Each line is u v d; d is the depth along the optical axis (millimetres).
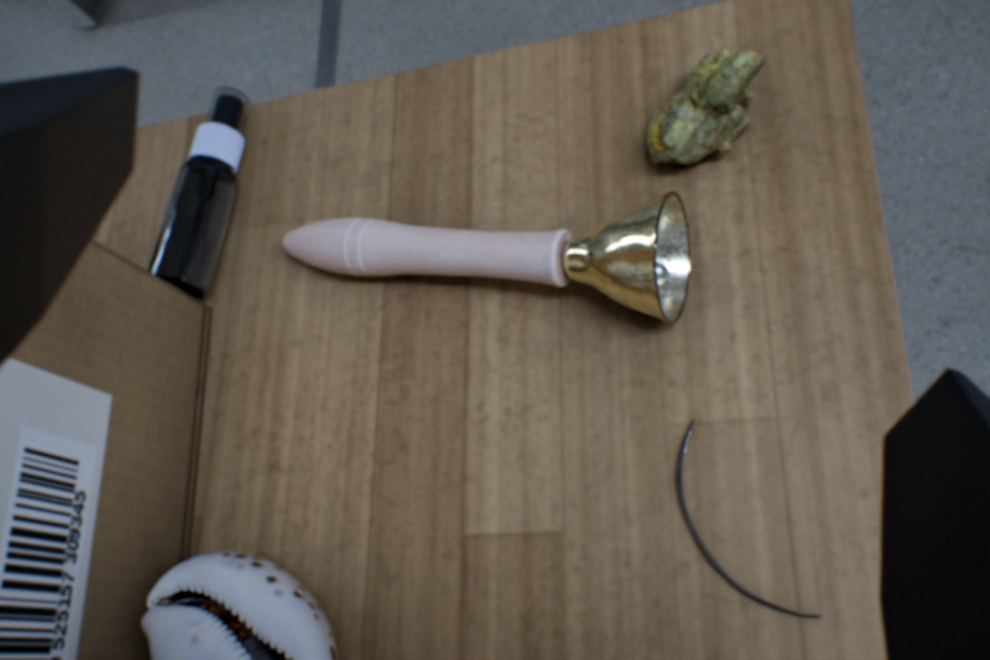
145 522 359
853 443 309
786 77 366
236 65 1757
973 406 76
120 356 360
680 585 312
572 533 331
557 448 344
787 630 296
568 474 339
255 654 322
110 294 360
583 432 343
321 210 423
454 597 337
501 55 419
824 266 334
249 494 383
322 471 375
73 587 320
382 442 370
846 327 323
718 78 332
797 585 300
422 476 359
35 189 64
